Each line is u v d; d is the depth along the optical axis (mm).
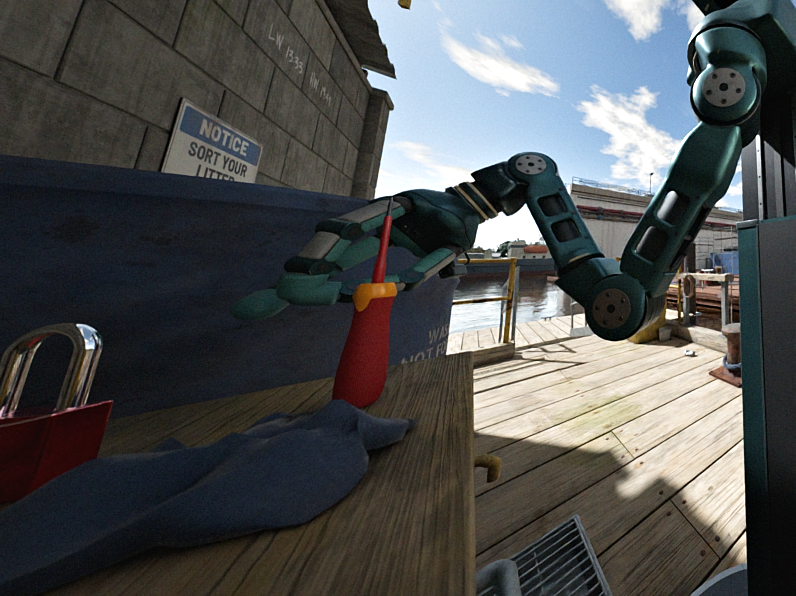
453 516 109
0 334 214
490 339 4600
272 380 311
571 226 385
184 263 272
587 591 727
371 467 138
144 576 90
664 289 381
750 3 371
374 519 109
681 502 1002
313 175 1348
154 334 258
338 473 124
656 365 2354
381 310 208
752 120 370
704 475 1126
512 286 2759
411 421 166
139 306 251
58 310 227
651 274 339
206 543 101
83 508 96
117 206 250
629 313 327
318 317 343
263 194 309
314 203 340
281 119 1099
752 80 355
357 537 102
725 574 569
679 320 3313
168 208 268
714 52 347
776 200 502
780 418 454
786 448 442
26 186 223
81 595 85
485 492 1077
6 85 469
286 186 1178
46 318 224
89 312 235
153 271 260
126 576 90
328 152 1452
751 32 367
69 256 234
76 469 99
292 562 93
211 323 282
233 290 292
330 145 1464
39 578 85
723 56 350
